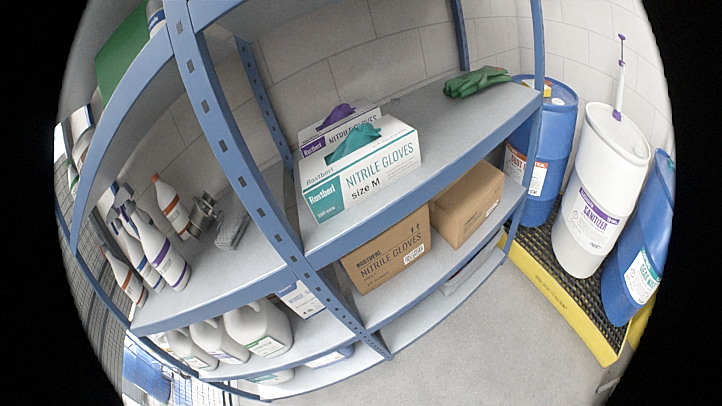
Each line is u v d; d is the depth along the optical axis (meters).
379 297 0.605
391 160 0.368
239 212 0.431
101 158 0.087
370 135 0.400
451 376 0.661
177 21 0.117
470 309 0.901
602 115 0.395
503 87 0.567
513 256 0.960
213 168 0.579
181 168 0.515
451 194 0.655
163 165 0.471
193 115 0.483
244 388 0.746
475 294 0.954
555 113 0.578
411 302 0.559
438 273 0.599
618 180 0.258
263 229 0.265
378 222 0.350
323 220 0.362
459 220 0.567
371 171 0.361
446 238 0.668
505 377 0.513
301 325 0.585
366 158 0.347
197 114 0.173
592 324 0.286
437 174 0.367
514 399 0.387
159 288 0.298
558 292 0.586
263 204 0.252
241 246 0.378
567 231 0.612
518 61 1.013
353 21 0.593
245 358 0.468
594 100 0.531
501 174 0.630
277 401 0.700
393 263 0.610
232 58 0.484
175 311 0.250
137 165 0.398
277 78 0.574
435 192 0.384
